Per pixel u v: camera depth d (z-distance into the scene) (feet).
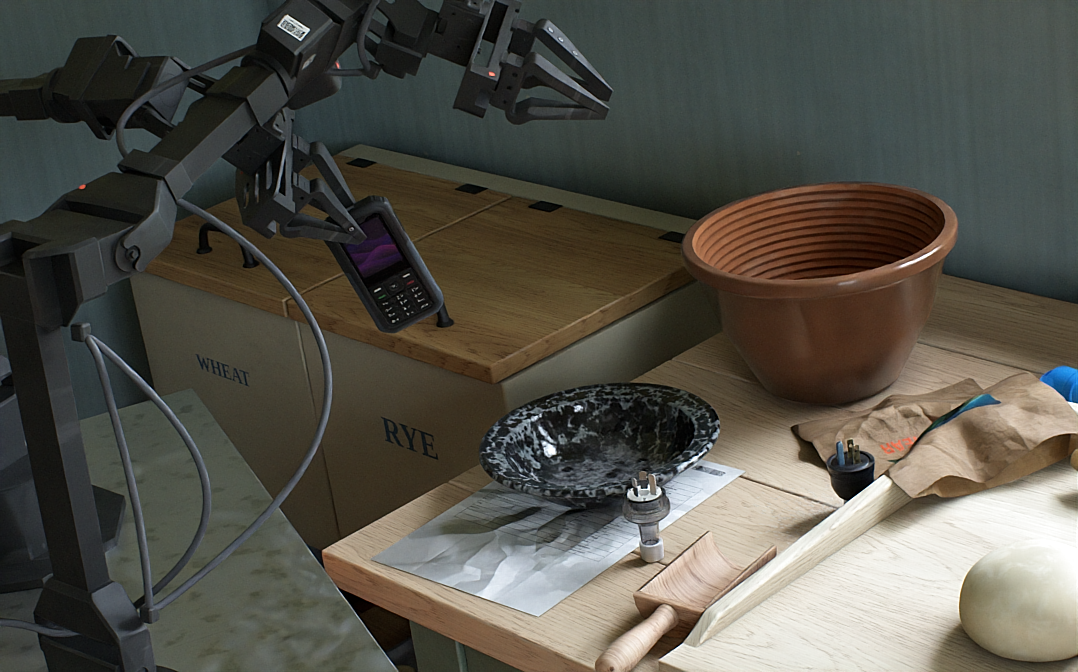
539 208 9.459
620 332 8.499
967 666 5.787
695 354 7.920
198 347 9.662
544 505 7.052
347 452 9.090
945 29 7.912
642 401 7.309
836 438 7.066
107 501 7.164
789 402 7.469
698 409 7.153
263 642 6.282
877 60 8.194
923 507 6.567
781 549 6.598
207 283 9.327
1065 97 7.643
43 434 5.243
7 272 5.117
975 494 6.593
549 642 6.313
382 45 5.684
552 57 9.503
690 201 9.207
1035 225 7.942
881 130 8.305
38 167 10.224
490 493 7.178
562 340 8.307
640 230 9.077
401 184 9.999
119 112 5.984
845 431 7.079
